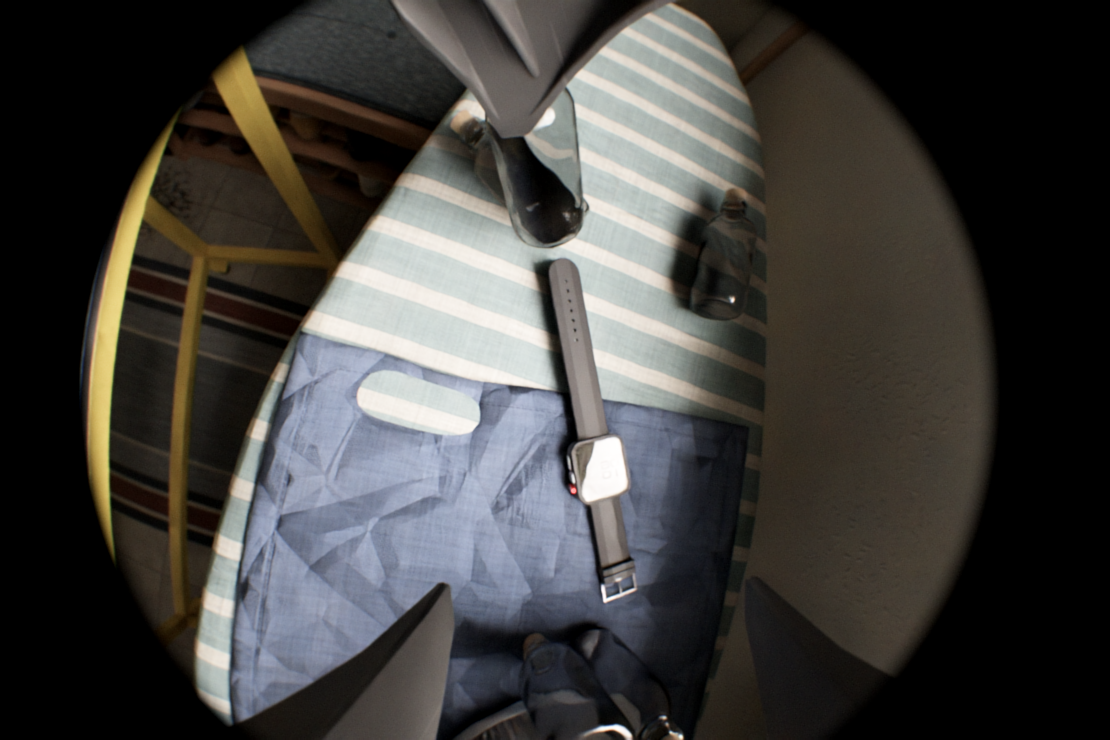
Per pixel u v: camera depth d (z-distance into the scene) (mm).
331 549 222
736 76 335
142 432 905
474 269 258
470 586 241
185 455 839
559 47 109
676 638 276
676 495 282
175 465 819
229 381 976
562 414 264
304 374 224
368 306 239
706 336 301
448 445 244
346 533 225
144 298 923
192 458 938
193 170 973
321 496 223
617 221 288
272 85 616
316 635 216
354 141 808
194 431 944
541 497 257
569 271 258
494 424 253
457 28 105
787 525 328
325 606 219
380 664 65
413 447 237
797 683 60
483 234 261
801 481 329
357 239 246
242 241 1005
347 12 632
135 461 894
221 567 208
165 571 896
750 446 306
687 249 302
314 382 225
